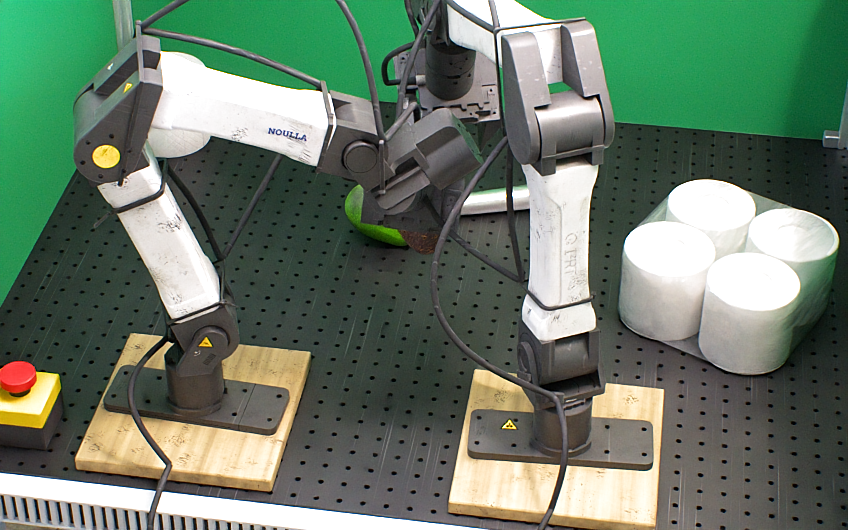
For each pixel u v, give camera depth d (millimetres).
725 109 2438
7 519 1919
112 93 1706
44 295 2162
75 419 1983
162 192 1777
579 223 1772
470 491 1869
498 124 2079
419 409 1998
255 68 2519
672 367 2058
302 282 2184
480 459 1908
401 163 1816
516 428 1932
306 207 2311
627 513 1844
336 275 2195
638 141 2439
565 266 1791
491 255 2229
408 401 2009
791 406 2004
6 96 2094
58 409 1972
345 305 2148
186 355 1884
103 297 2159
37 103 2203
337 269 2205
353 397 2014
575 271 1799
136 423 1872
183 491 1893
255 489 1892
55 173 2297
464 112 2058
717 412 1996
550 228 1766
